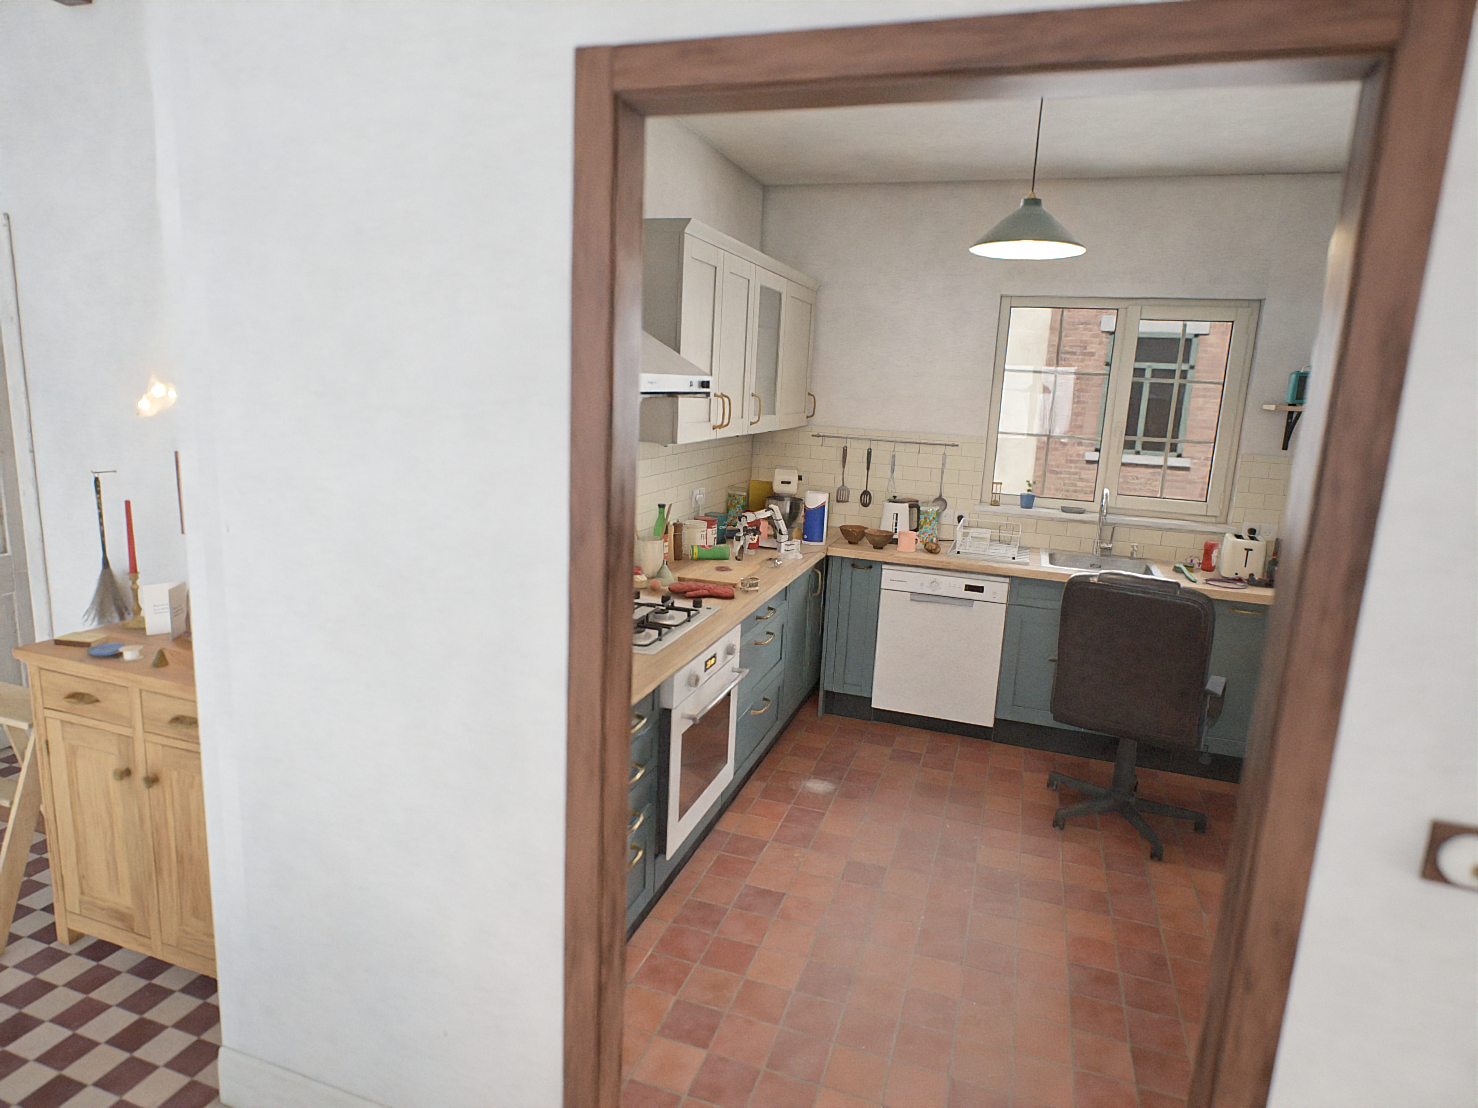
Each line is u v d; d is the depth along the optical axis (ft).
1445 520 3.511
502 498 4.941
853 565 13.948
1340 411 3.522
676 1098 6.804
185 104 5.207
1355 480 3.544
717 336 10.933
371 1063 6.045
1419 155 3.304
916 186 14.577
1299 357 13.209
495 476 4.932
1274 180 12.943
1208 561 13.015
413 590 5.253
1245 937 3.980
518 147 4.555
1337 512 3.583
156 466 8.472
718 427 11.105
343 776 5.687
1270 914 3.924
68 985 7.683
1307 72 3.546
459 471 5.005
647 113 4.553
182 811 7.376
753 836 10.747
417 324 4.934
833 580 14.188
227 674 5.877
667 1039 7.406
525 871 5.328
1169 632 9.944
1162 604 9.880
